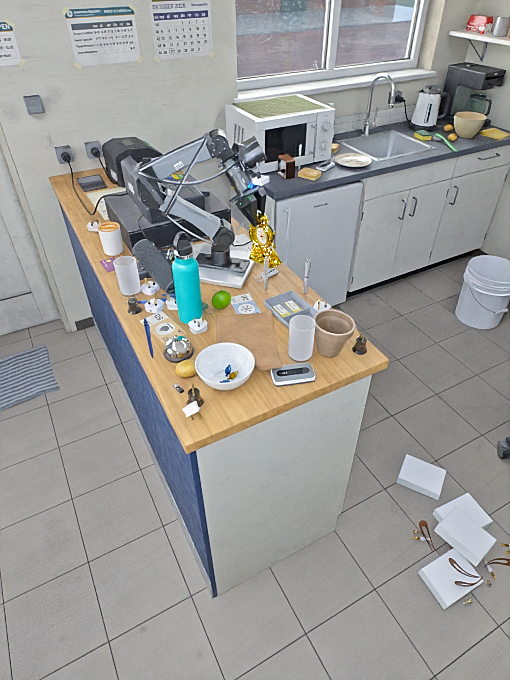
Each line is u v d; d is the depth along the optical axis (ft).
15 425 7.504
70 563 5.838
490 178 9.831
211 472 3.937
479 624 5.314
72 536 6.103
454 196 9.600
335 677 4.932
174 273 4.181
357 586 5.629
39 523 6.239
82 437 7.321
